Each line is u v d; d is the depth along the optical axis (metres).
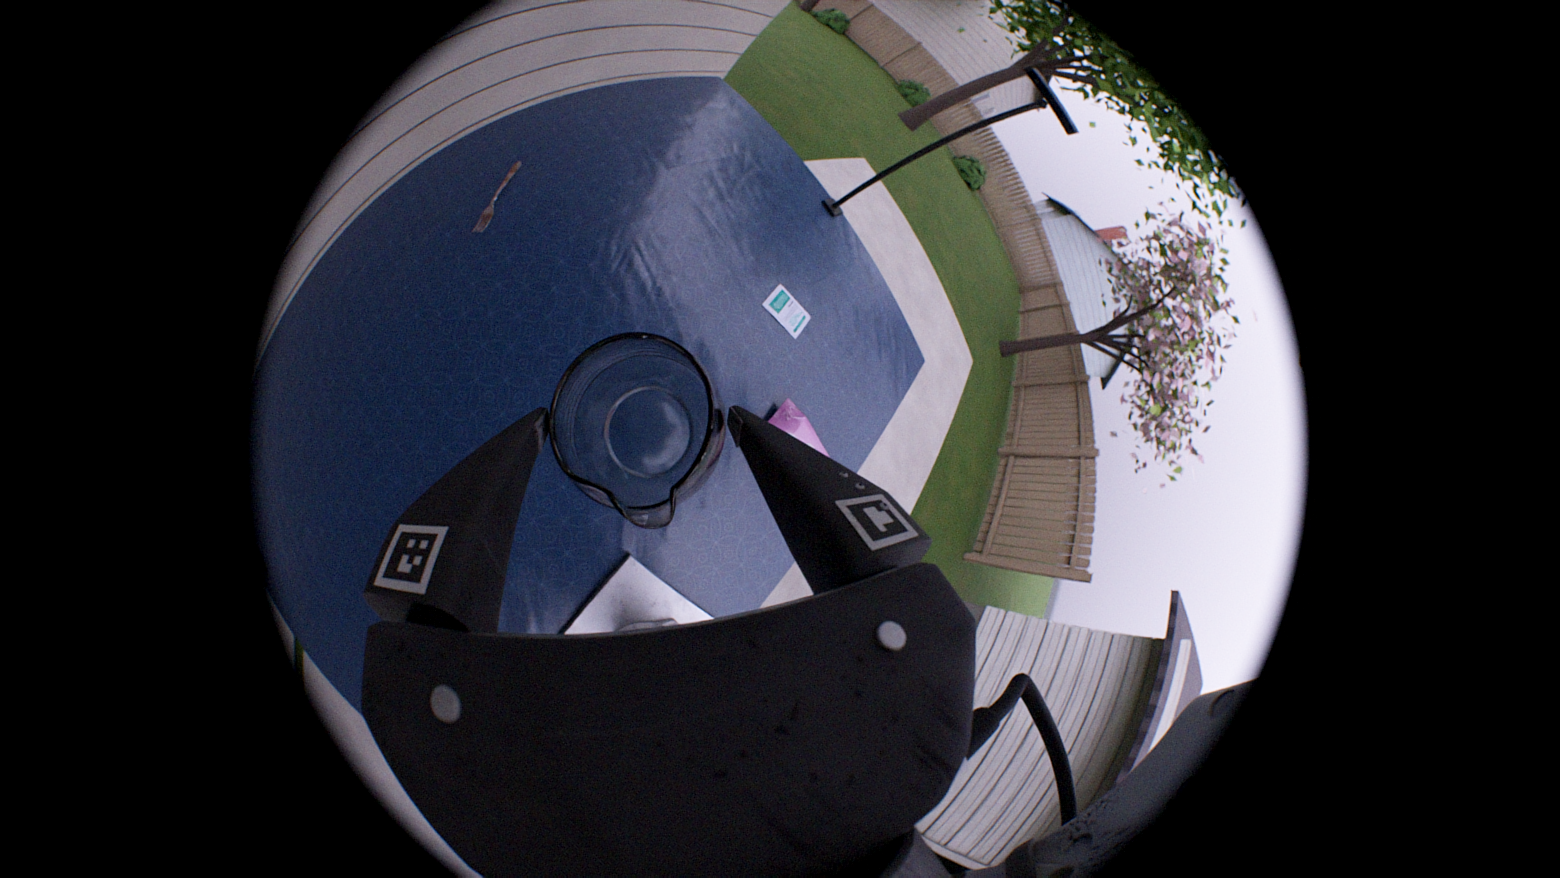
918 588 0.055
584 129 0.316
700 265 0.507
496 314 0.308
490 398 0.316
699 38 0.327
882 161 2.610
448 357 0.265
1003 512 3.513
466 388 0.290
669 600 0.467
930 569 0.061
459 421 0.285
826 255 0.697
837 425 0.708
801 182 0.653
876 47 3.188
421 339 0.227
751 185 0.563
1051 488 3.153
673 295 0.482
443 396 0.265
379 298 0.146
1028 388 4.697
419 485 0.238
